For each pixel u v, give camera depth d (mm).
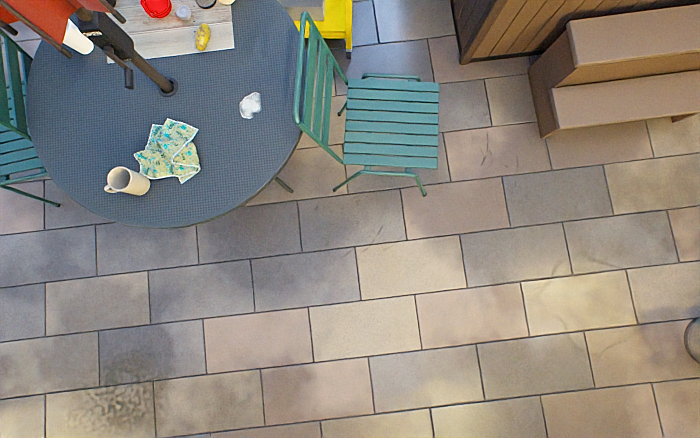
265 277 1775
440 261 1767
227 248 1797
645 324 1711
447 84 1883
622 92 1651
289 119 1123
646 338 1701
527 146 1832
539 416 1666
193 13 1174
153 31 1169
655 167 1804
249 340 1738
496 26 1576
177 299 1770
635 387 1674
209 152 1115
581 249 1760
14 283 1797
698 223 1764
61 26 722
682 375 1677
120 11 1180
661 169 1802
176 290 1776
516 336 1714
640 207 1780
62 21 728
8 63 1150
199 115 1131
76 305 1777
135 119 1134
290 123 1121
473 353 1709
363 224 1798
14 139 1416
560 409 1668
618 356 1693
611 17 1485
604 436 1650
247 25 1167
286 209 1816
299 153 1852
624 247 1757
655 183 1794
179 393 1713
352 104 1403
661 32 1472
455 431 1666
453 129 1851
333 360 1724
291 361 1722
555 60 1637
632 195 1789
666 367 1683
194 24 1169
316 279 1769
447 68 1894
